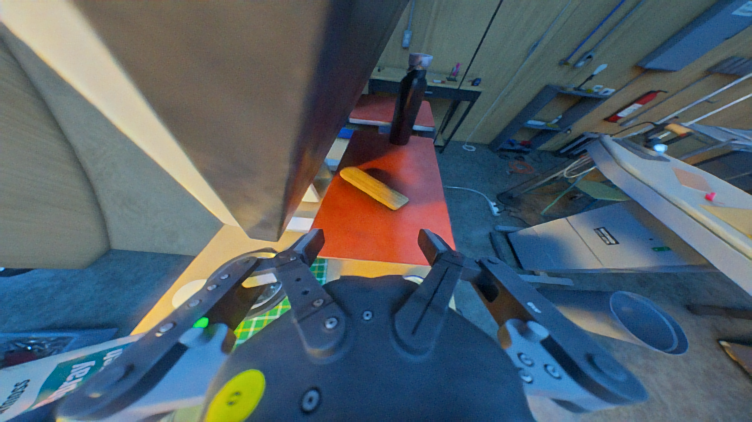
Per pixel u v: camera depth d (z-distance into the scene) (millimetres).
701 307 1165
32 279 973
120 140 899
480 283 85
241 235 441
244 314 69
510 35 1424
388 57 1632
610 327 755
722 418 844
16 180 791
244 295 76
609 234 810
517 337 51
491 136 2407
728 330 1117
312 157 55
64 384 184
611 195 1314
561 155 2443
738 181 2108
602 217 845
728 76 1567
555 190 1949
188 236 1102
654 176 699
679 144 2290
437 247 97
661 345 716
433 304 51
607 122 2077
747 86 1627
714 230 537
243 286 82
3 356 683
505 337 54
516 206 1718
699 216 566
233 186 52
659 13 1252
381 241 303
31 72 770
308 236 109
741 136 1187
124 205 1041
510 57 1560
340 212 337
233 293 64
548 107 1962
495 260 81
